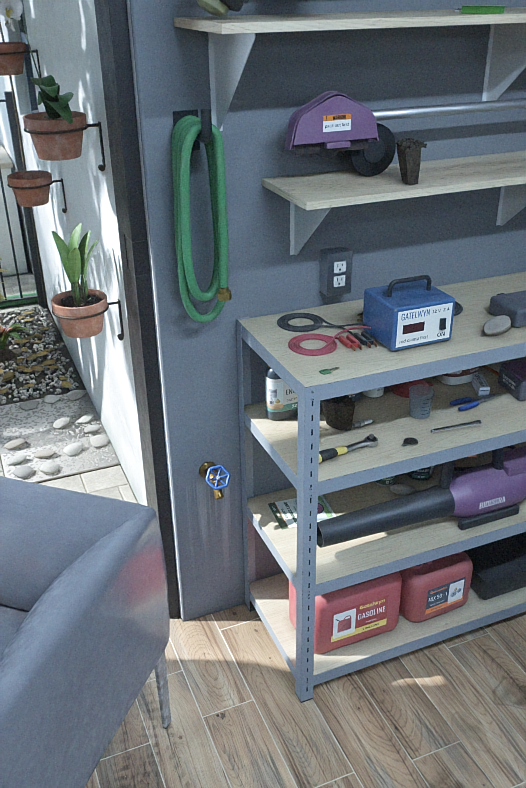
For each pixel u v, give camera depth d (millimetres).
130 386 2686
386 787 1951
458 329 1976
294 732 2096
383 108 1950
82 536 1768
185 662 2315
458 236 2215
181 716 2146
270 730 2103
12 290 5128
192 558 2359
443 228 2182
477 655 2327
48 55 2935
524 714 2139
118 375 2876
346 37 1833
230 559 2421
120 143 1786
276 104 1839
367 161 1887
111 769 2004
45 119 2299
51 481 3160
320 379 1738
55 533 1776
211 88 1761
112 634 1638
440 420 2089
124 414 2923
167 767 2007
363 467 1893
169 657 2333
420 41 1910
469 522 2174
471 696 2194
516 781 1961
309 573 1961
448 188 1821
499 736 2078
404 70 1927
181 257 1816
